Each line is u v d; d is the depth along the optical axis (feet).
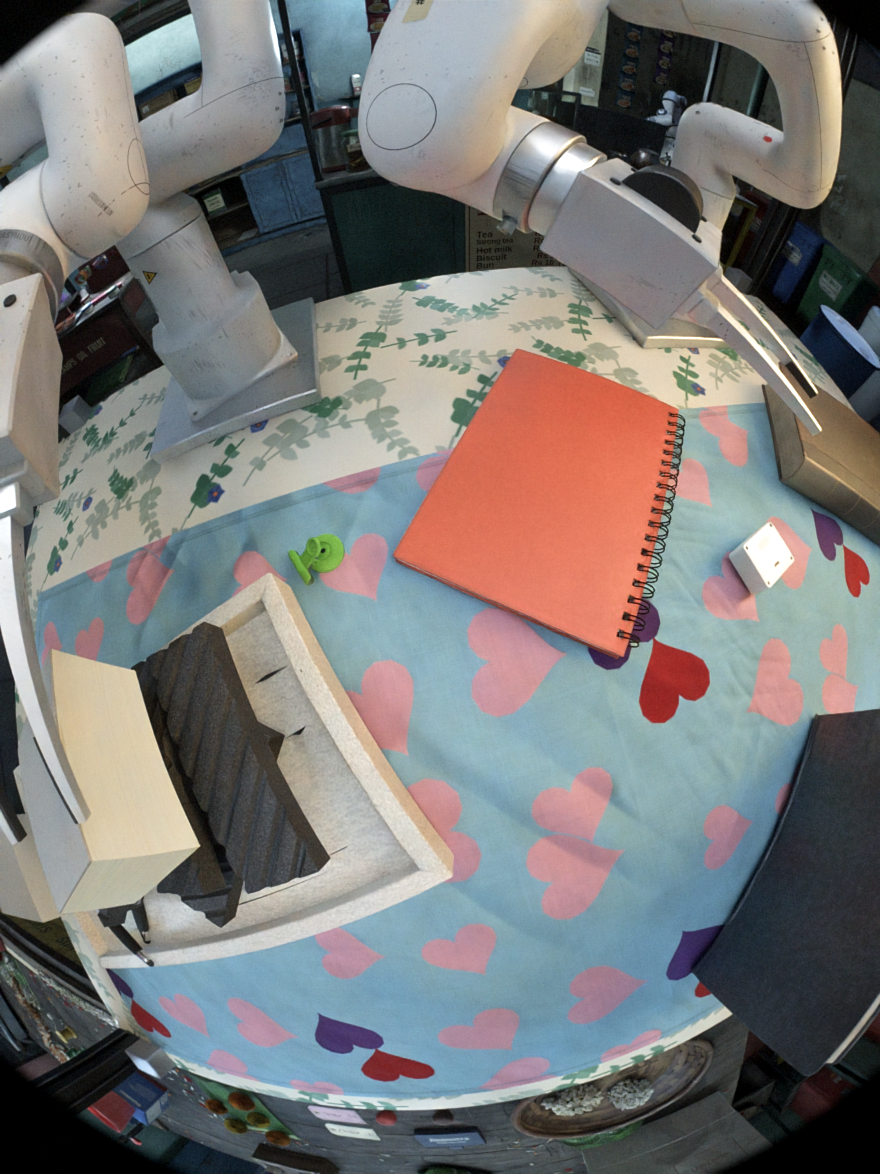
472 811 0.674
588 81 3.135
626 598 0.774
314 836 0.506
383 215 3.535
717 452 0.971
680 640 0.780
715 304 0.442
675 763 0.680
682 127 0.499
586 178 0.356
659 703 0.733
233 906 0.474
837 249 4.075
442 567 0.822
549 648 0.791
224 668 0.579
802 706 0.686
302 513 0.930
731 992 0.280
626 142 2.954
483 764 0.710
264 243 7.911
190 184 0.456
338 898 0.552
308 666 0.686
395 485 0.947
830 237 4.243
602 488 0.875
